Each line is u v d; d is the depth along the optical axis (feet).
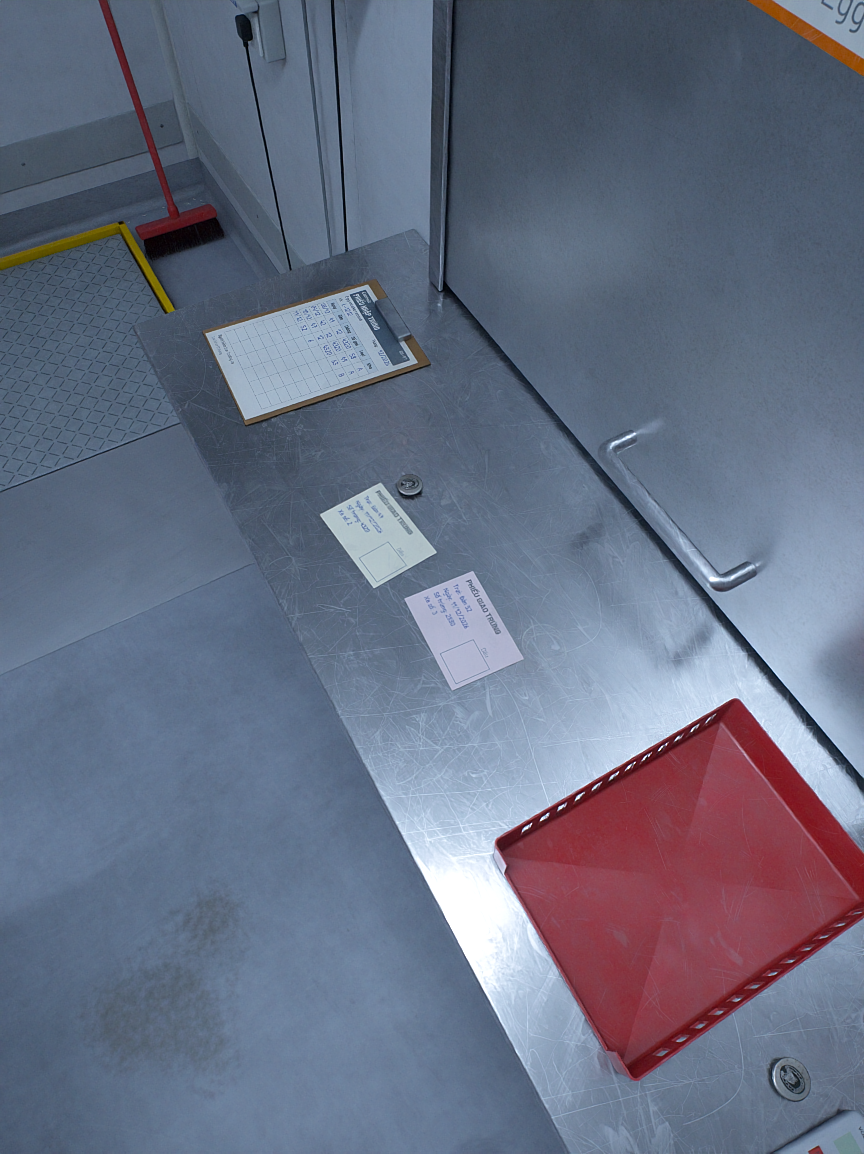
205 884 5.550
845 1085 2.635
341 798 5.868
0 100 7.847
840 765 3.190
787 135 2.224
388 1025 5.128
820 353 2.439
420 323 4.456
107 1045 5.050
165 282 8.722
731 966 2.800
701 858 2.987
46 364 7.822
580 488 3.882
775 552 3.014
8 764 5.964
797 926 2.870
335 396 4.167
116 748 6.038
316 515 3.779
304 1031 5.104
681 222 2.724
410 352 4.323
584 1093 2.613
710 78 2.371
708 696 3.334
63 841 5.685
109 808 5.808
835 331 2.357
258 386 4.180
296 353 4.307
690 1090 2.622
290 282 4.616
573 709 3.297
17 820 5.756
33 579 6.692
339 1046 5.064
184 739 6.082
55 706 6.203
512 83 3.231
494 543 3.711
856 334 2.298
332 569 3.627
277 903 5.493
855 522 2.600
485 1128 4.855
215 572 6.828
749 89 2.270
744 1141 2.553
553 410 4.138
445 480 3.895
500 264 3.928
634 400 3.409
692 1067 2.655
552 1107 2.593
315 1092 4.937
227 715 6.185
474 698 3.316
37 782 5.898
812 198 2.238
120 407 7.549
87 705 6.211
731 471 3.042
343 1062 5.020
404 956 5.335
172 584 6.754
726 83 2.329
